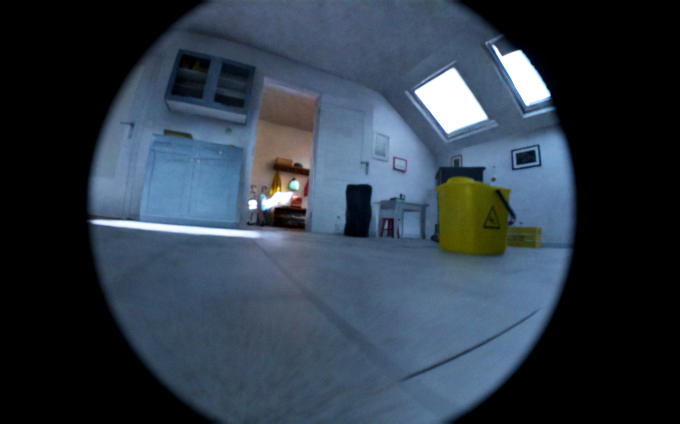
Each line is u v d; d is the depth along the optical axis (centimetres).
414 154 386.7
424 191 394.0
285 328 21.9
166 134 199.9
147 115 213.0
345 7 203.7
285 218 503.6
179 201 197.9
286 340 19.5
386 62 284.0
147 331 16.8
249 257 63.1
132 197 205.8
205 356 15.3
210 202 210.4
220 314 23.4
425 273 57.1
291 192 512.3
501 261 88.9
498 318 25.9
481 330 22.7
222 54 249.9
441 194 141.3
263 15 216.1
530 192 256.8
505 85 234.4
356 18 217.2
